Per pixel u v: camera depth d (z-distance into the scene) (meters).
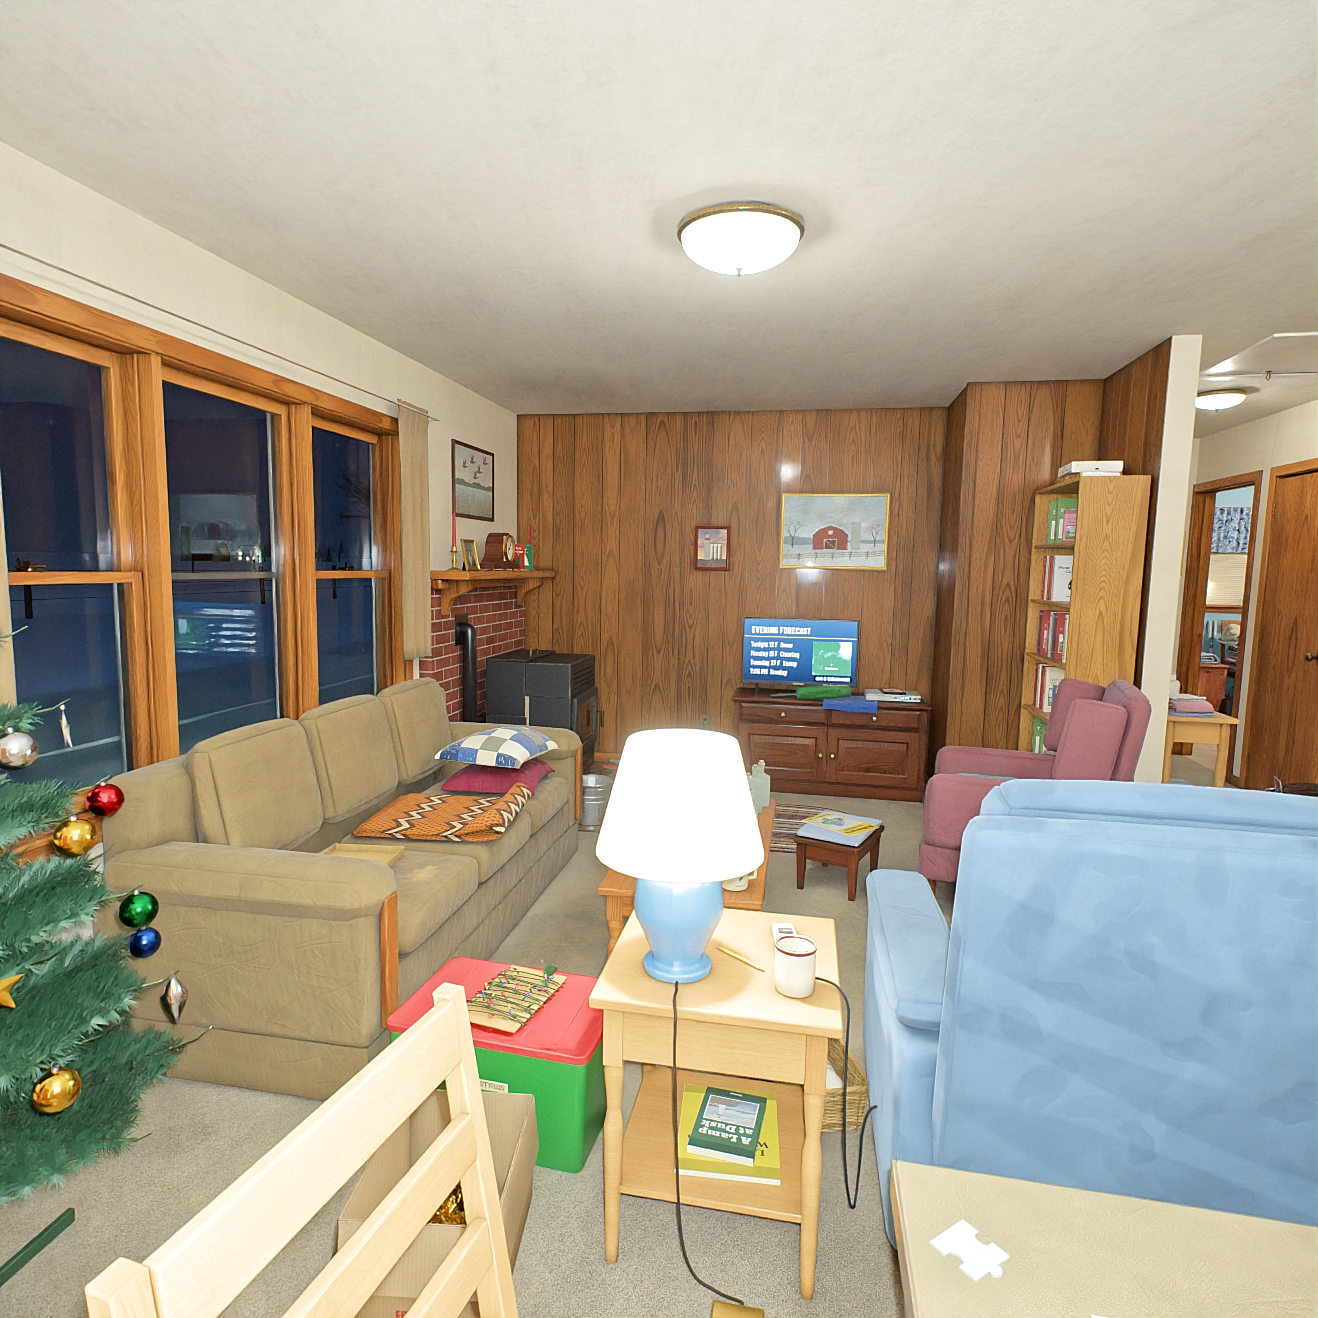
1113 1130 1.374
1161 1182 1.386
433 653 4.452
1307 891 1.202
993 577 4.628
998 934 1.316
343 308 3.418
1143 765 3.808
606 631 5.810
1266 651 5.281
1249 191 2.249
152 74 1.796
